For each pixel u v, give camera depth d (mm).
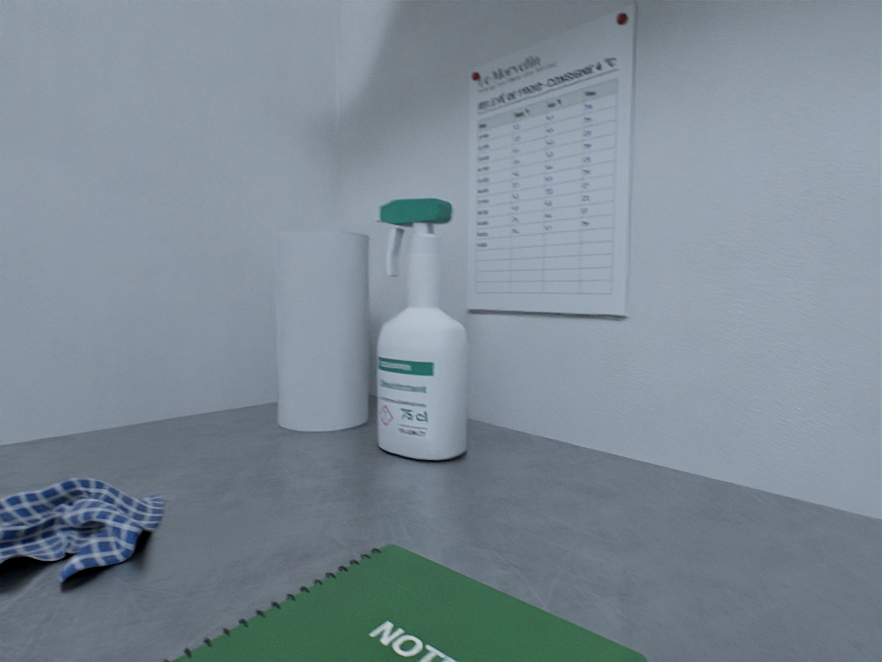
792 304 400
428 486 418
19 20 546
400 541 325
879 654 226
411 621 228
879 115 360
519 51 569
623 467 468
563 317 547
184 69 664
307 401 576
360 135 793
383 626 224
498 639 217
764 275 413
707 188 441
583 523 353
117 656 221
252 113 731
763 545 324
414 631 221
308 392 576
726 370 436
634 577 286
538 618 231
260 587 274
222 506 376
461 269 651
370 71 769
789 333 403
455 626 225
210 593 268
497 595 248
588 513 369
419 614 233
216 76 693
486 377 628
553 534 337
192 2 667
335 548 316
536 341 573
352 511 369
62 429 590
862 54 365
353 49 798
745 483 429
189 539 326
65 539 314
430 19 674
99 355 612
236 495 396
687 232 454
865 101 365
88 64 591
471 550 315
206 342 701
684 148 453
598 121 505
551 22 545
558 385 555
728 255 432
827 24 379
